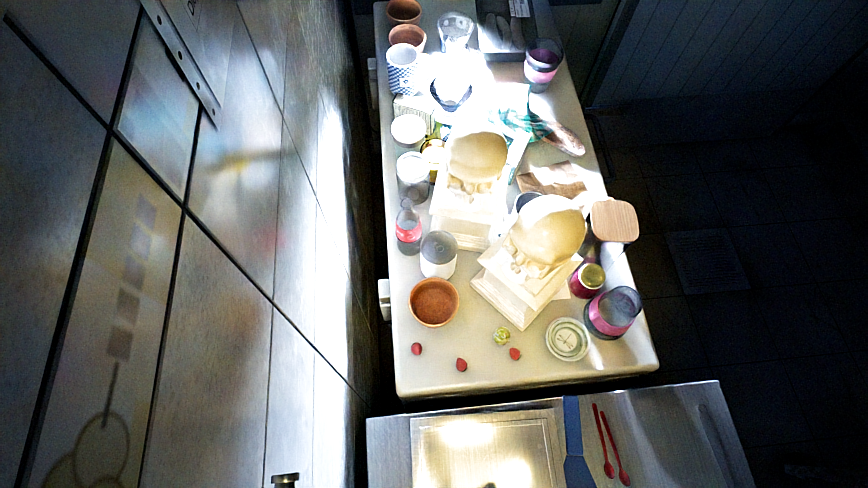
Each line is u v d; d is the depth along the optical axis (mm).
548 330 1010
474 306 1053
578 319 1047
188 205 317
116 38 250
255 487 397
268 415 446
